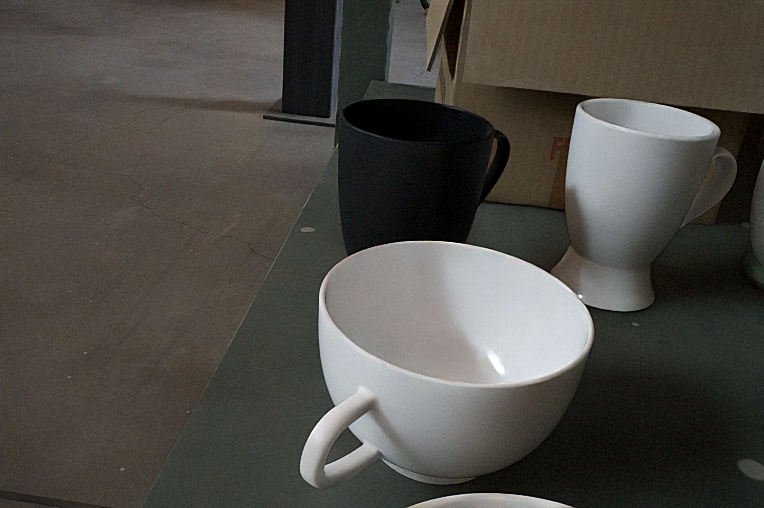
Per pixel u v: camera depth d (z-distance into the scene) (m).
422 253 0.325
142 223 0.896
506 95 0.528
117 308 0.714
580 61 0.496
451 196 0.356
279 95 1.528
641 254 0.411
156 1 2.554
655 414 0.339
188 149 1.162
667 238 0.409
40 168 1.028
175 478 0.274
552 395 0.242
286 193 1.031
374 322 0.325
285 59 1.331
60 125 1.210
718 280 0.479
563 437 0.317
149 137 1.197
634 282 0.426
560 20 0.489
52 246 0.818
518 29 0.491
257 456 0.289
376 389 0.240
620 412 0.338
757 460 0.316
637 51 0.493
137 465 0.525
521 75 0.500
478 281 0.329
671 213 0.394
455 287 0.333
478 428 0.237
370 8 0.889
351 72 0.928
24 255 0.793
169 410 0.584
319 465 0.226
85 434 0.549
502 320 0.327
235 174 1.080
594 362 0.375
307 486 0.277
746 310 0.444
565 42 0.493
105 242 0.840
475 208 0.380
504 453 0.249
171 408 0.586
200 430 0.299
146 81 1.528
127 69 1.607
